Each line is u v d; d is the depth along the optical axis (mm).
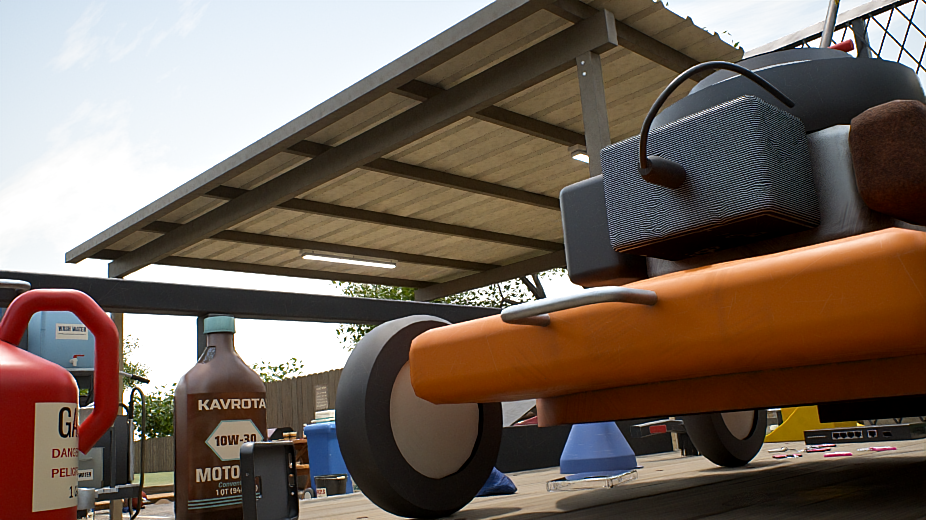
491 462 801
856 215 678
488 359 631
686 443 1574
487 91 4597
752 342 484
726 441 1128
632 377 556
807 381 552
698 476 1016
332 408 12511
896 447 1315
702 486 863
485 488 977
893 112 618
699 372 534
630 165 715
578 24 4167
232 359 960
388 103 5228
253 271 9286
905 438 1515
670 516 617
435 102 4908
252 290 1204
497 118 5385
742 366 506
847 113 715
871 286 436
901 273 428
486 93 4602
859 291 440
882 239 439
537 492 967
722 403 579
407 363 759
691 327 510
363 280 10384
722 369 521
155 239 7559
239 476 926
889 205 624
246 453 699
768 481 859
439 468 761
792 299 466
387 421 722
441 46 4334
